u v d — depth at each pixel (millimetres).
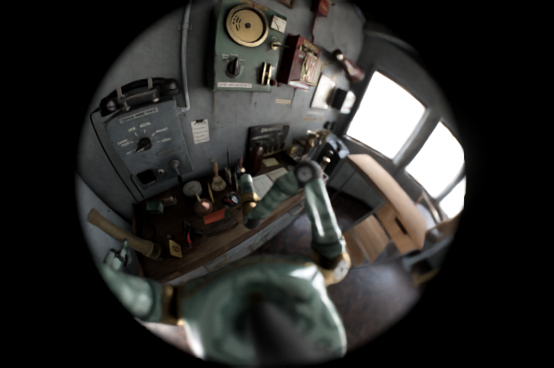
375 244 896
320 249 211
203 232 422
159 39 133
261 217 310
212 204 521
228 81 309
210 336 63
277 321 59
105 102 108
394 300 660
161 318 66
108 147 208
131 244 185
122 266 204
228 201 497
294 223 1476
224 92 412
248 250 844
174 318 82
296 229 1418
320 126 1126
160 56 177
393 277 930
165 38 142
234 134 593
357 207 1861
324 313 103
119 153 199
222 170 690
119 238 150
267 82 381
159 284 108
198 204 441
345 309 728
